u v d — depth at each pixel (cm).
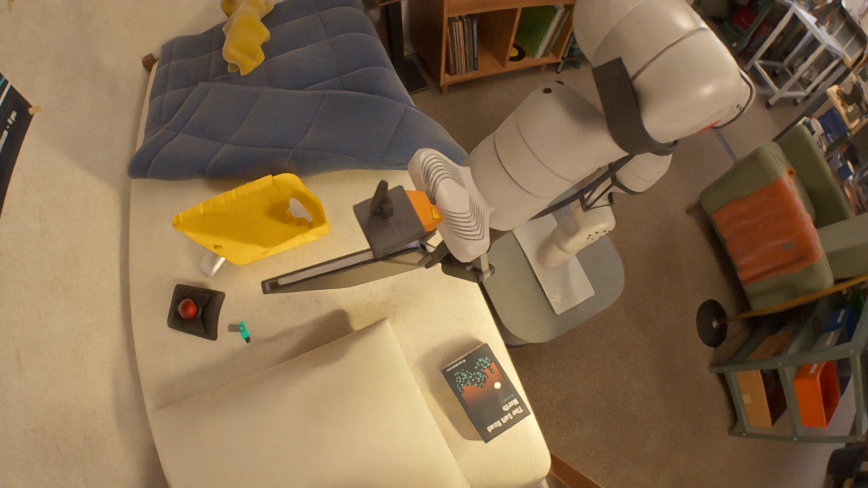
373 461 46.7
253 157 73.7
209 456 45.0
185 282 68.6
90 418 42.6
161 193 77.9
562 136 17.8
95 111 70.8
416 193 22.1
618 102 14.2
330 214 74.8
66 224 54.0
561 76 166.2
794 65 179.2
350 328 65.5
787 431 87.9
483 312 66.8
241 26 84.9
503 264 95.9
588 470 96.2
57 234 50.1
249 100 83.0
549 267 93.9
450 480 48.0
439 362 62.8
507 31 131.7
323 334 65.1
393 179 77.9
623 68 13.4
